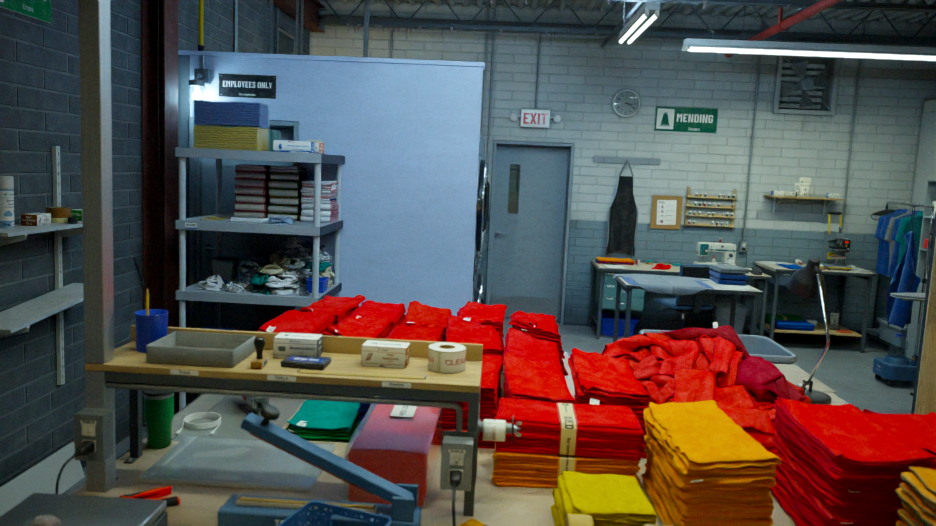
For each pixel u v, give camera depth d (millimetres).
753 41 6665
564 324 8576
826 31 8060
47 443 3750
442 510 1818
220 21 5732
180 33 5040
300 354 1913
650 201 8363
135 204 4535
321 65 4940
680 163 8298
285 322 2811
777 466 1967
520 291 8709
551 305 8710
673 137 8267
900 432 1859
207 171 5156
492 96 8307
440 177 4990
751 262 8391
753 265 8394
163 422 2110
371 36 8294
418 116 4949
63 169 3769
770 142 8225
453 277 5066
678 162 8298
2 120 3290
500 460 1966
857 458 1631
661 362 2699
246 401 2458
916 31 8019
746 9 7813
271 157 4355
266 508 1656
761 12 7836
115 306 4355
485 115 8335
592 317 8326
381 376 1786
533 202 8579
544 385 2320
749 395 2413
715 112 8211
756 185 8287
